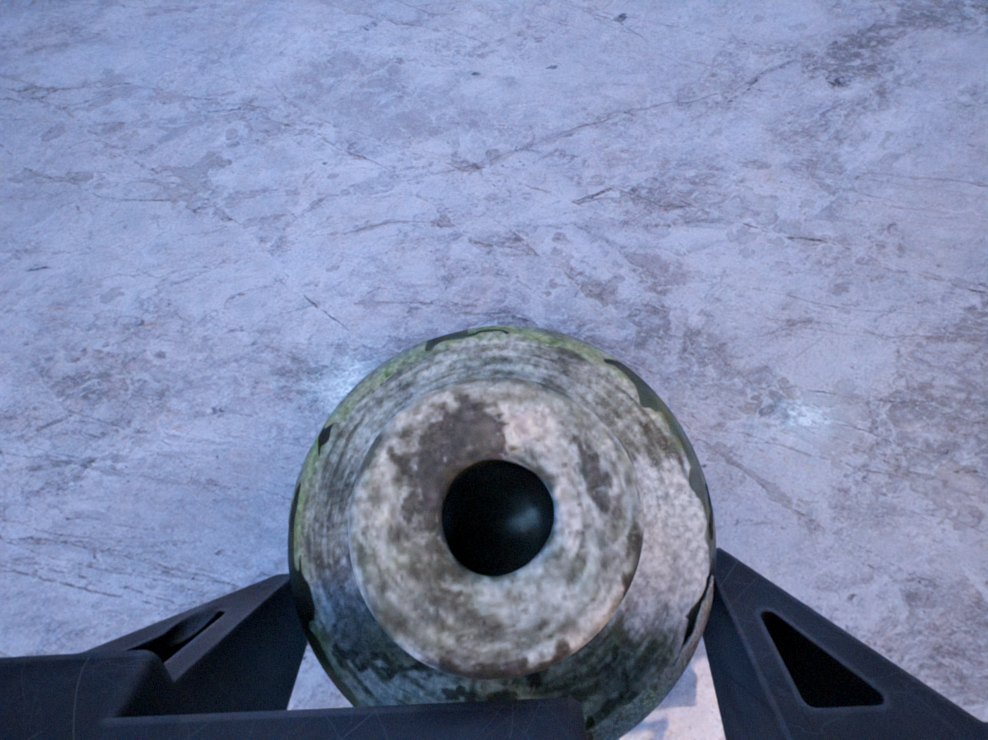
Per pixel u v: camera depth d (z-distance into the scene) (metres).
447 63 0.245
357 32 0.252
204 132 0.240
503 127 0.233
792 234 0.213
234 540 0.190
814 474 0.187
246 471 0.197
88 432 0.204
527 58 0.243
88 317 0.218
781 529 0.183
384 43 0.250
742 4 0.246
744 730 0.098
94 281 0.222
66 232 0.229
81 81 0.252
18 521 0.196
